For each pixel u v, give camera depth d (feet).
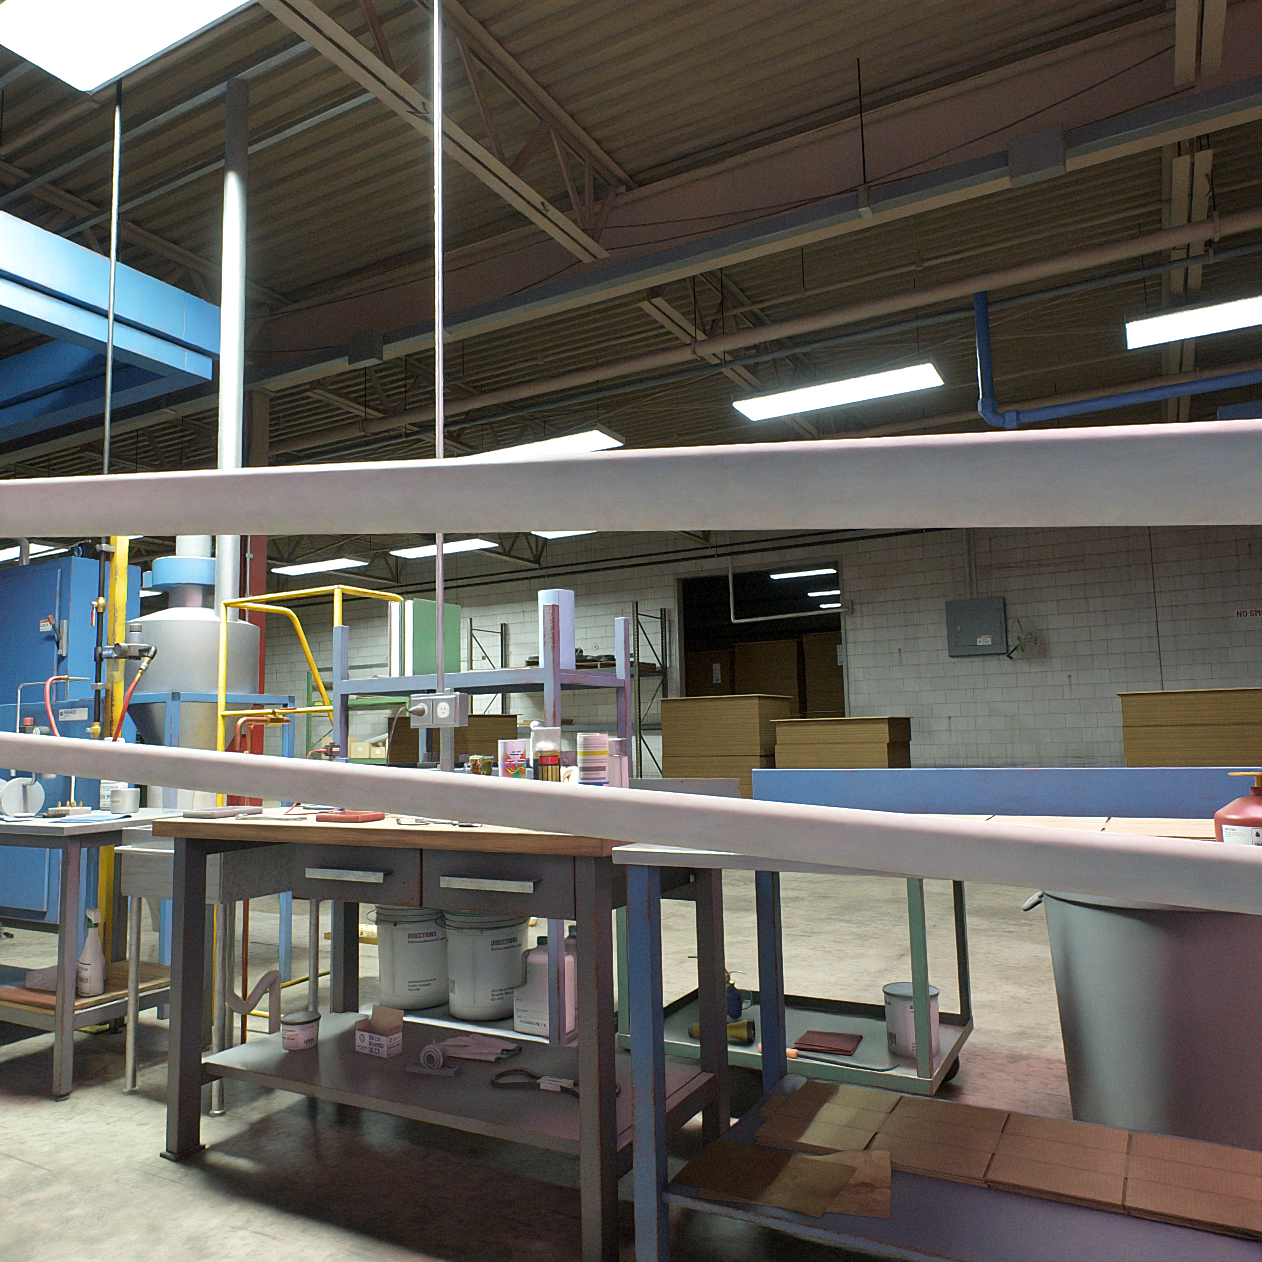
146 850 9.559
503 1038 8.986
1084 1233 5.314
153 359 16.129
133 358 16.061
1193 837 5.463
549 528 1.038
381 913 11.172
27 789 12.891
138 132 16.040
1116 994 7.475
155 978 11.013
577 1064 8.226
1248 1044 7.178
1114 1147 6.231
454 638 11.958
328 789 1.497
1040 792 7.210
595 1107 6.325
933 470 0.843
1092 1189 5.678
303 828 7.662
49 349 18.471
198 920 8.565
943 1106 6.972
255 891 9.639
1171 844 1.026
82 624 19.088
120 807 11.329
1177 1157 6.067
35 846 10.216
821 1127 6.658
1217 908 1.005
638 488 0.961
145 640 13.440
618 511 0.980
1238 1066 7.153
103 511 1.285
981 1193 5.797
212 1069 8.500
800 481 0.893
